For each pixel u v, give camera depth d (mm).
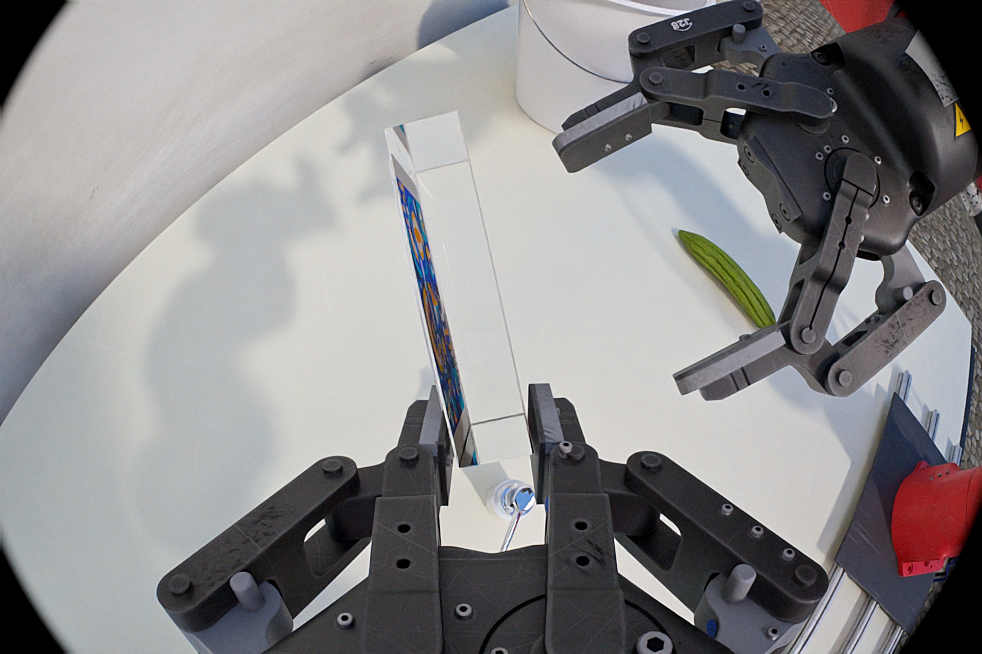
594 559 71
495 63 716
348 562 103
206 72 497
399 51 766
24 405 427
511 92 686
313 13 560
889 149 104
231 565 73
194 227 552
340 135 627
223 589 68
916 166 95
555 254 571
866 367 108
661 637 57
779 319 139
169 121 504
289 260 542
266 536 81
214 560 73
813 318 116
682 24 133
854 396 528
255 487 437
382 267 546
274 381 483
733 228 617
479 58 719
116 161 469
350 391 487
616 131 149
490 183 607
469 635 63
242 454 449
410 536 78
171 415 455
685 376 132
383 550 75
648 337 537
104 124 415
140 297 507
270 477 443
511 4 881
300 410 474
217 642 61
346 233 562
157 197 574
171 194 595
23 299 438
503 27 768
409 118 647
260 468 445
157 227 611
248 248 545
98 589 357
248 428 460
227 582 69
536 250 571
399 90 672
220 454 446
